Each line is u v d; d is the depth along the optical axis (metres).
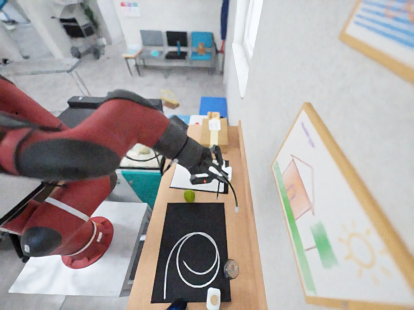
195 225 0.753
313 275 0.290
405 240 0.168
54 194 0.481
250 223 0.733
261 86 0.703
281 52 0.503
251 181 0.814
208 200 0.839
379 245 0.180
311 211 0.302
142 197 1.404
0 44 3.731
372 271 0.186
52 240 0.442
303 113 0.342
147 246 0.696
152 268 0.646
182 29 3.391
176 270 0.640
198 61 3.862
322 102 0.304
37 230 0.428
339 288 0.232
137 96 0.320
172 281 0.617
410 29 0.159
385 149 0.190
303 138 0.338
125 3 3.103
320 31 0.318
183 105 2.950
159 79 3.606
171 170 0.957
